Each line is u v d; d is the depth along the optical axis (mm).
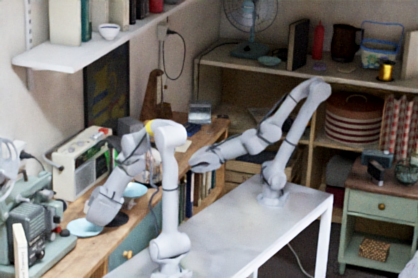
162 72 3840
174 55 4278
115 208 2846
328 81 4716
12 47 2834
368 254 4147
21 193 2576
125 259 3025
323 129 4718
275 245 2978
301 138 4586
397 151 4429
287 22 4780
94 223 2871
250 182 3405
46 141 3156
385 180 4040
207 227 3049
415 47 4307
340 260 4142
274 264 4244
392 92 4280
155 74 3819
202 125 3886
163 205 2637
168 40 4168
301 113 3150
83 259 2771
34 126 3054
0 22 2742
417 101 4312
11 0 2784
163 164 2588
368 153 4158
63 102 3235
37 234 2595
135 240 3089
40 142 3114
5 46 2792
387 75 4299
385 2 4579
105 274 2882
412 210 3942
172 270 2695
